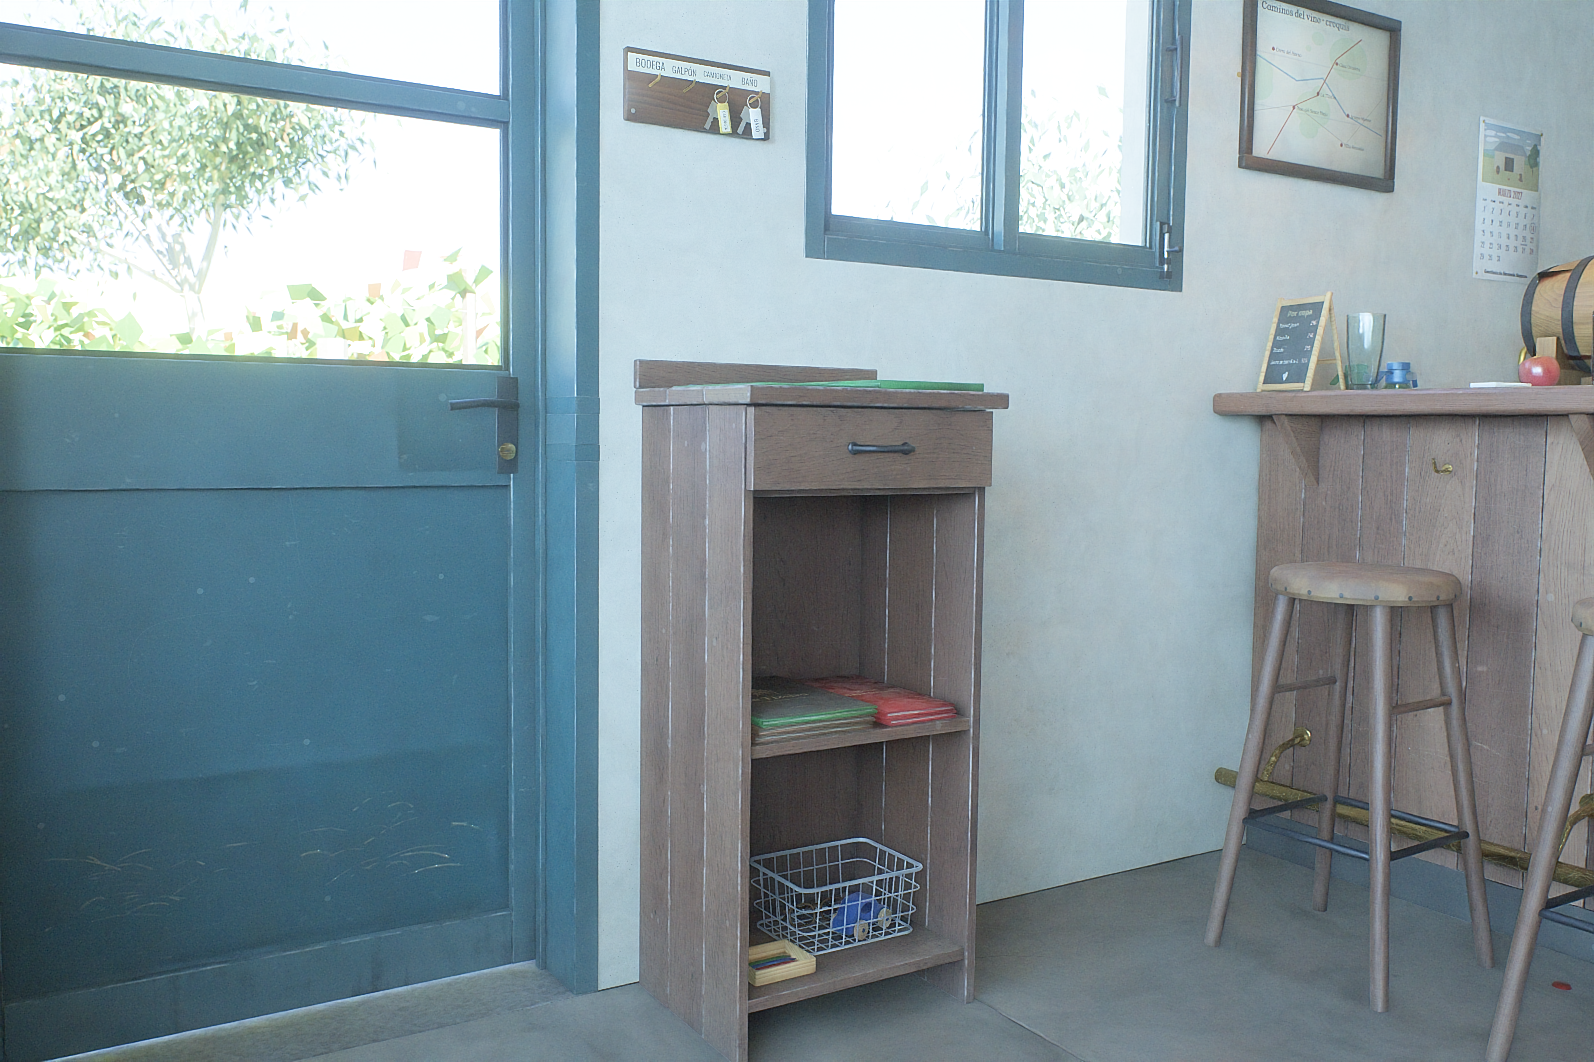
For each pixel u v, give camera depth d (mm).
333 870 2257
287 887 2219
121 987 2079
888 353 2572
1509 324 3660
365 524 2246
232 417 2108
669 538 2208
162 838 2112
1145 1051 2134
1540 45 3649
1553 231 3743
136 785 2087
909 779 2415
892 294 2568
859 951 2269
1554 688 2552
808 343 2474
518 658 2384
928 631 2355
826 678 2474
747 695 2023
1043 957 2509
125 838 2084
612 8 2228
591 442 2258
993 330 2705
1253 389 3129
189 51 2050
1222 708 3149
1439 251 3473
